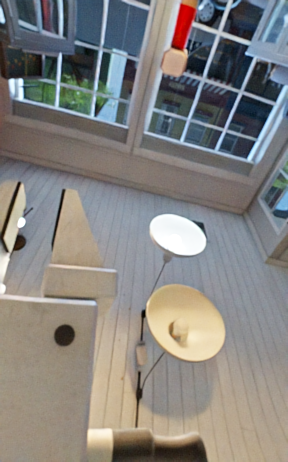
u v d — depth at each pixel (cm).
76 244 11.2
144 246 237.0
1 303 7.6
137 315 180.3
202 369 162.3
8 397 6.5
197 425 136.4
